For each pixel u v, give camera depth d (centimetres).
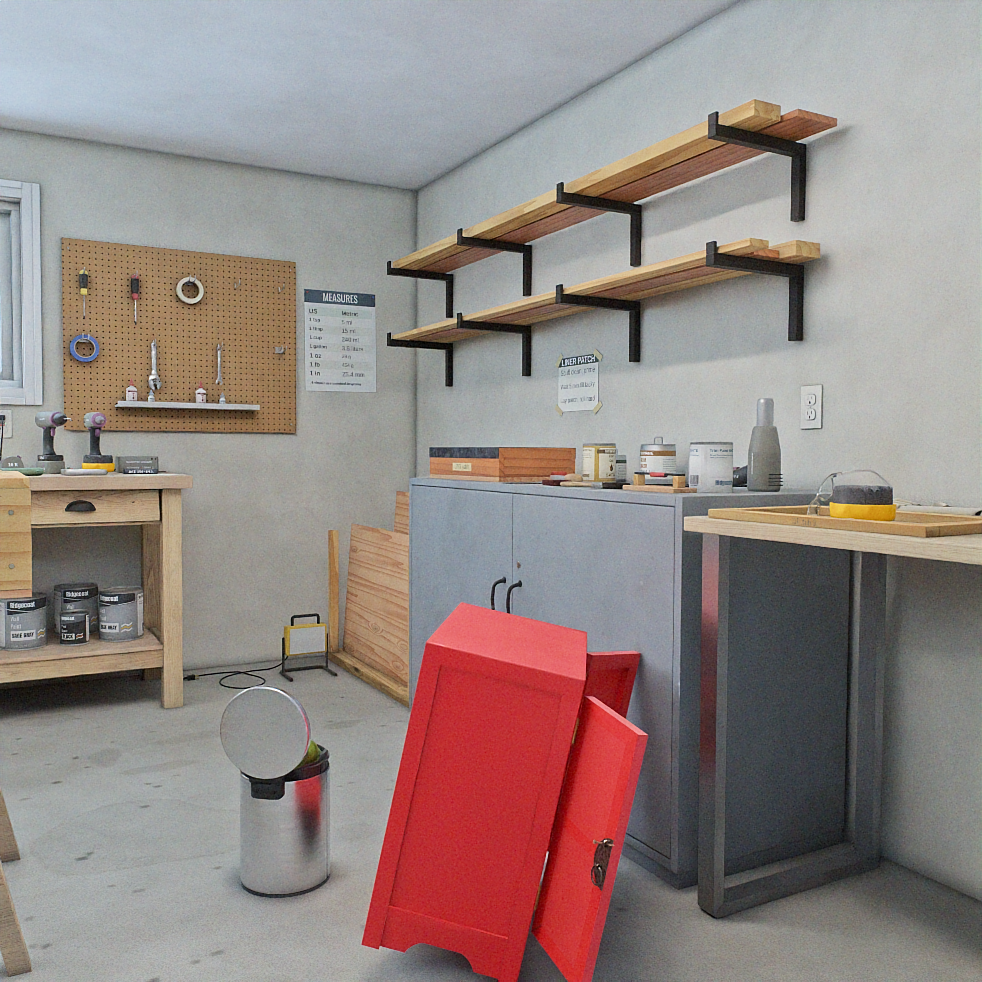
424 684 170.7
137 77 323.8
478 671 169.4
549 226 337.8
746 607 217.0
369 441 457.3
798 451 250.3
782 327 254.6
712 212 278.0
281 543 437.9
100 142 392.7
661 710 213.8
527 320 354.5
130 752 304.3
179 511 355.5
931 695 216.3
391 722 339.4
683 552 207.1
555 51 301.0
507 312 334.4
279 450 435.7
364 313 453.2
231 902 203.9
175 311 408.4
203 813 253.6
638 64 307.9
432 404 451.8
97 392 394.4
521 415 377.8
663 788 213.6
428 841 172.4
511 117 360.7
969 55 205.6
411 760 171.5
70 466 392.6
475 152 403.2
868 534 157.6
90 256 391.0
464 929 171.7
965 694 208.8
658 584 214.0
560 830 171.0
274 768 202.0
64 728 330.0
